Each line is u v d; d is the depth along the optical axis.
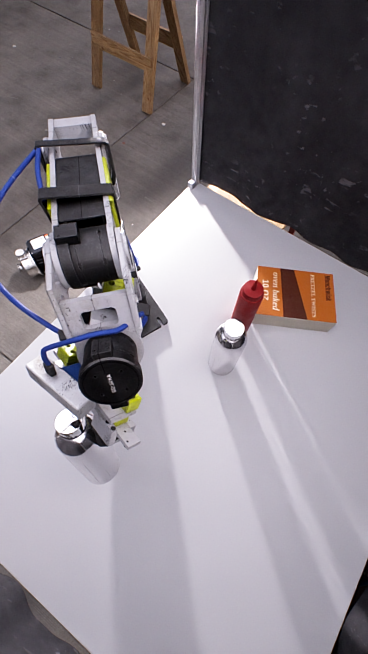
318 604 0.601
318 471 0.695
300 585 0.612
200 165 0.973
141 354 0.347
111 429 0.381
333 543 0.642
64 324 0.301
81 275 0.310
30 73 2.599
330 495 0.677
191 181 0.999
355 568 0.627
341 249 0.904
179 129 2.406
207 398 0.747
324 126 0.689
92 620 0.577
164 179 2.193
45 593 0.590
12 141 2.275
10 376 0.747
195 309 0.840
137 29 2.462
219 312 0.839
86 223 0.373
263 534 0.643
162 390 0.750
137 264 0.741
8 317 1.732
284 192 0.870
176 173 2.221
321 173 0.778
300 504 0.667
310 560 0.629
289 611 0.595
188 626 0.580
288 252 0.928
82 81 2.587
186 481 0.675
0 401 0.724
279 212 0.935
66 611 0.581
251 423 0.729
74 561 0.611
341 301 0.869
